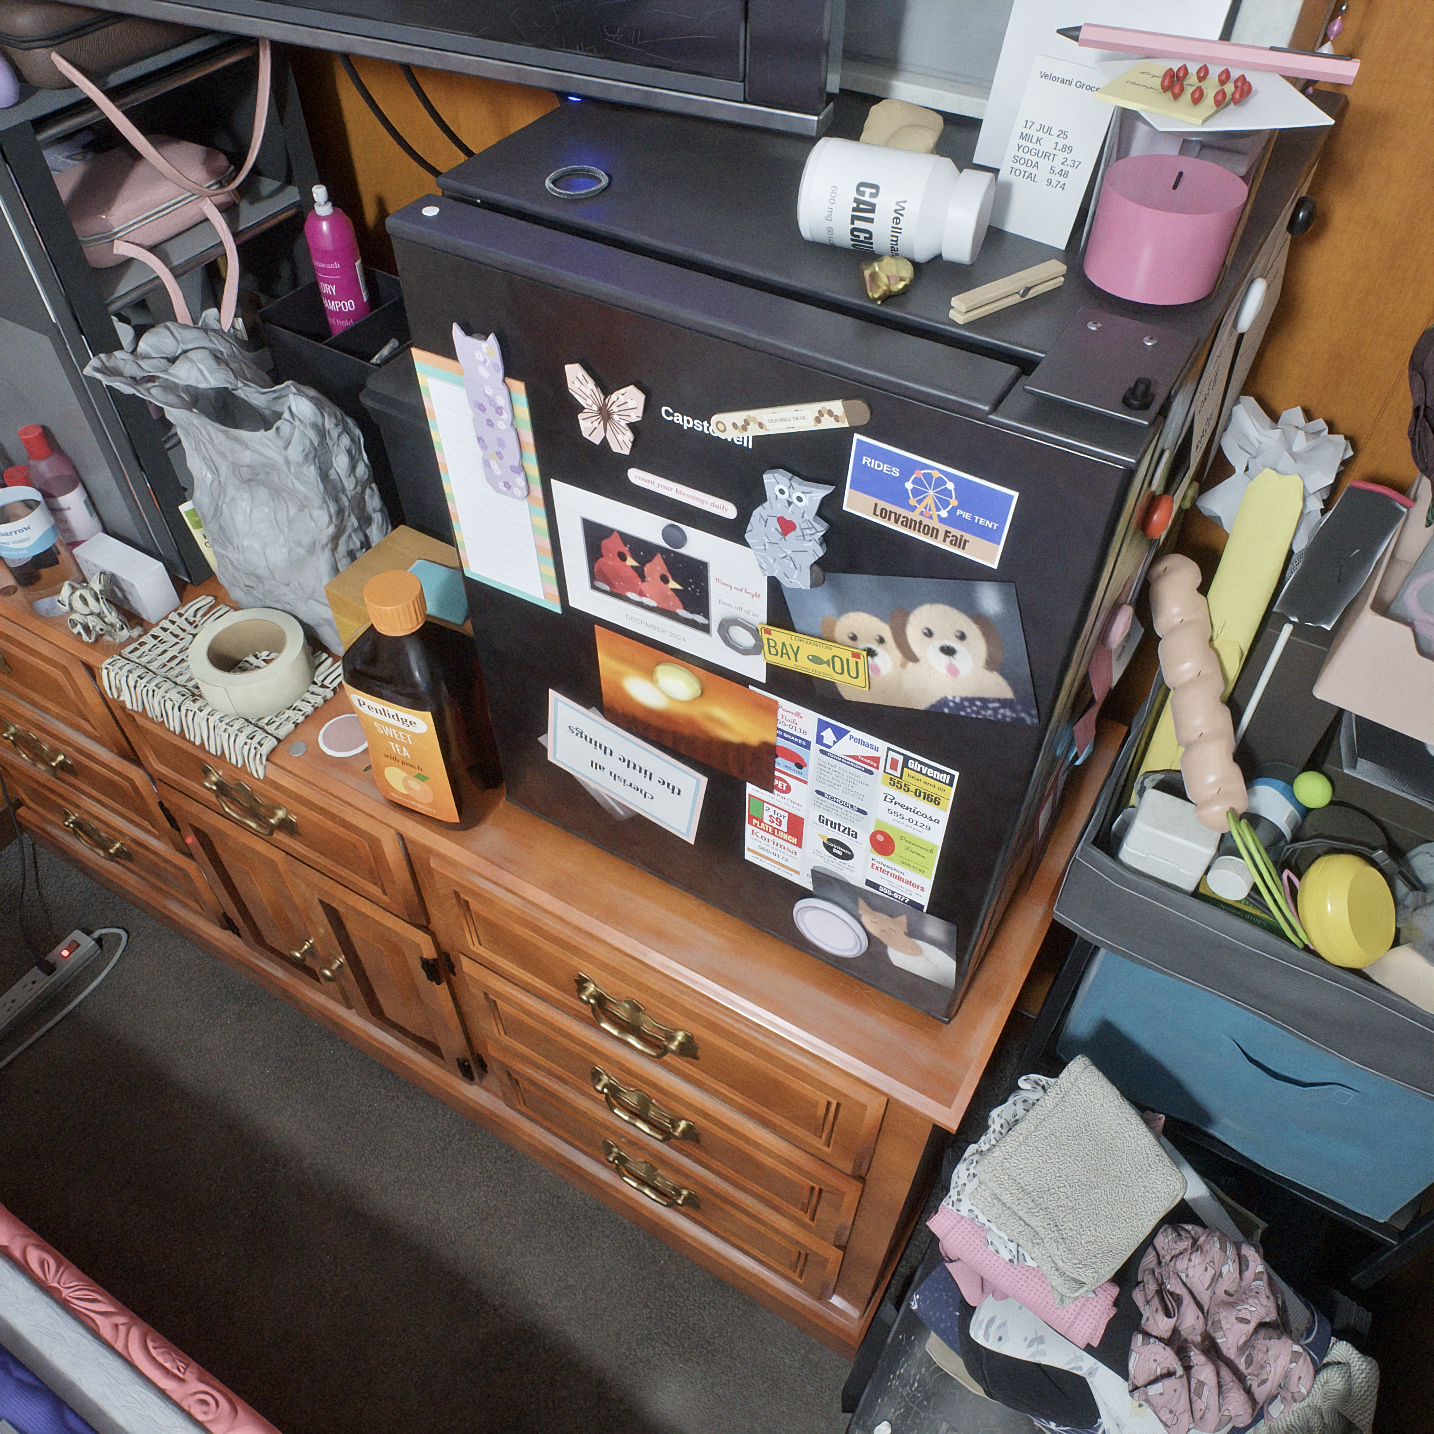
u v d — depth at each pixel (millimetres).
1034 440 539
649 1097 1253
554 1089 1423
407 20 701
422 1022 1540
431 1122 1703
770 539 662
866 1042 934
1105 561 567
